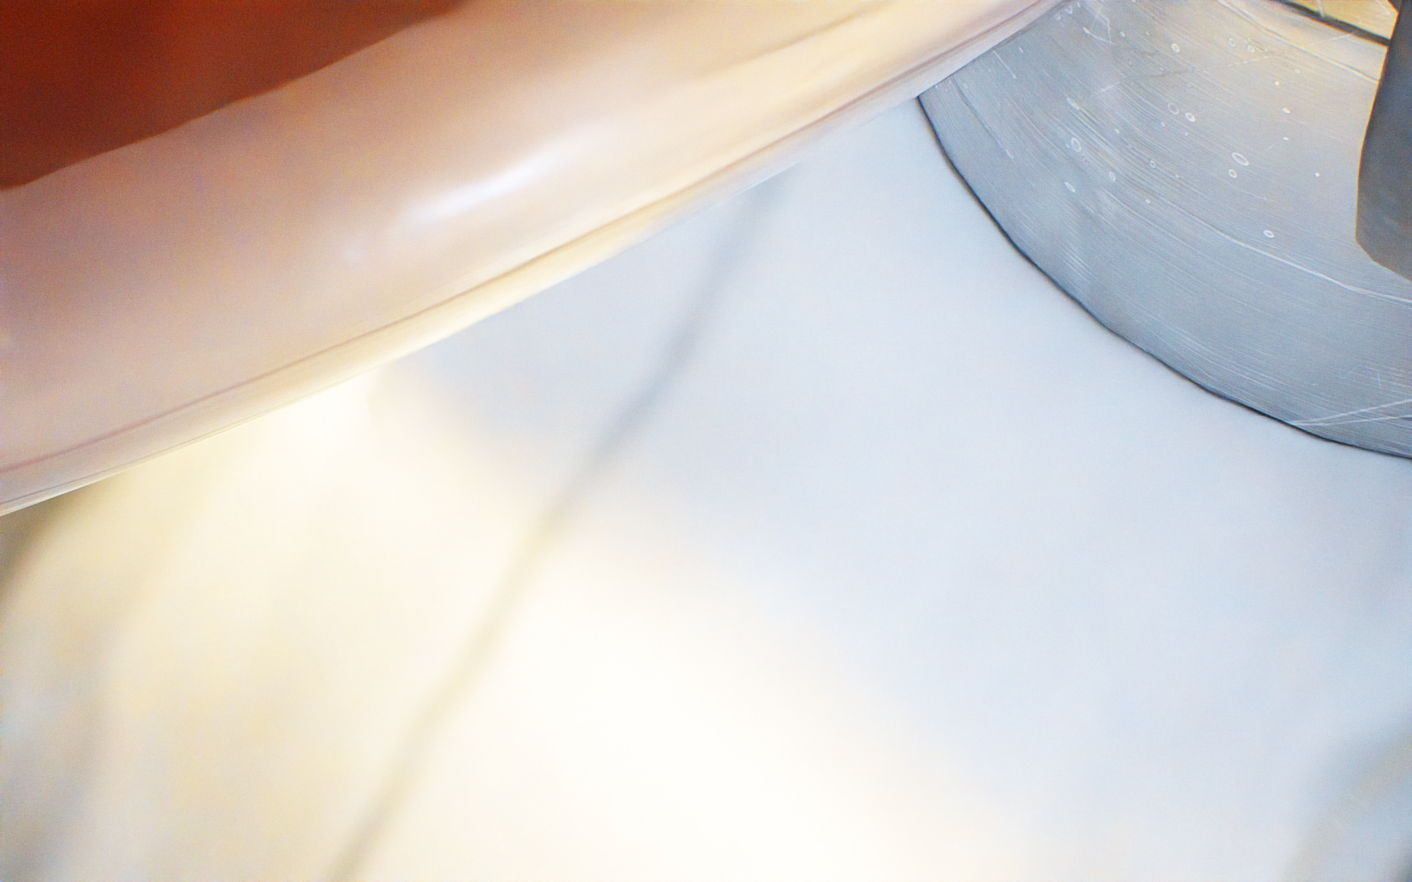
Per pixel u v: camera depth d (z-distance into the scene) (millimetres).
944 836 282
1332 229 276
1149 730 284
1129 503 292
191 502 299
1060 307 301
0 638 295
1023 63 288
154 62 51
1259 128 272
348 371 64
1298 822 280
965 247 304
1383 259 57
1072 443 295
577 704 289
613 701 289
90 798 288
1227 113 273
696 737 287
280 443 301
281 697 291
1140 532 291
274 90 52
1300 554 289
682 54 56
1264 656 286
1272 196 276
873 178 307
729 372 300
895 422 297
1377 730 283
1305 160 272
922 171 307
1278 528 291
